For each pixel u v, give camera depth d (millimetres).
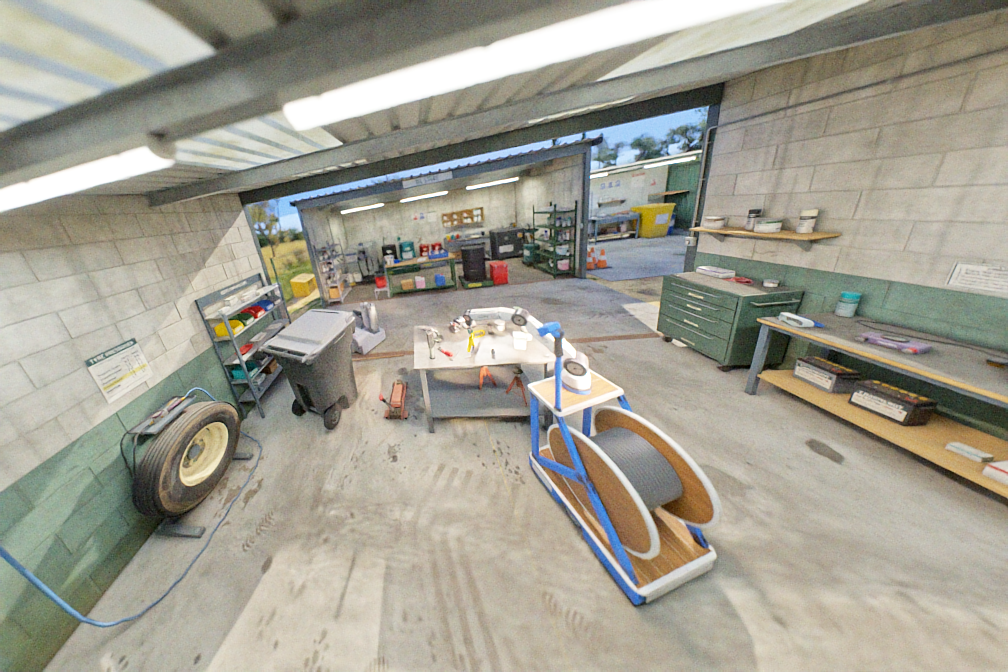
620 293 4020
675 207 6801
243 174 1928
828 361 1746
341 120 1224
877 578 1090
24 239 1403
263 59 611
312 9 512
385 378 3007
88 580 1458
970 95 1278
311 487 1907
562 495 1472
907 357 1343
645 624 1081
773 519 1315
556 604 1175
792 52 1298
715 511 1072
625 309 3536
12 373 1299
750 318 2035
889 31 1228
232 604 1369
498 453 1904
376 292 6404
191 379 2243
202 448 1975
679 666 979
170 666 1202
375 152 1740
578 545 1351
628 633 1067
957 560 1098
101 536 1536
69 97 638
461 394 2307
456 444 2034
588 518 1351
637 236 6869
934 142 1380
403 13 544
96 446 1571
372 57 577
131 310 1862
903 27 1217
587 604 1160
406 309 4963
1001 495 1255
